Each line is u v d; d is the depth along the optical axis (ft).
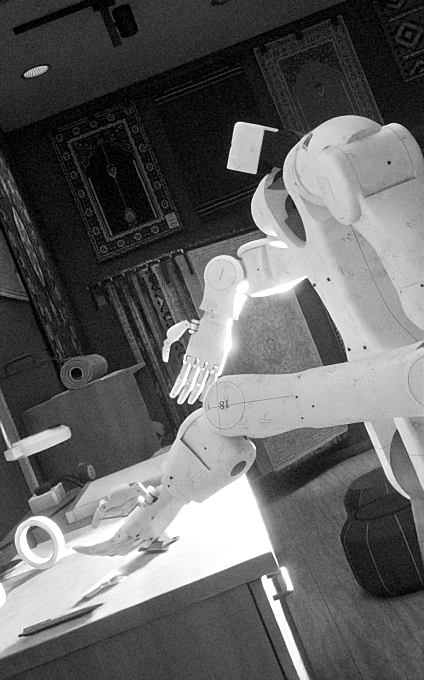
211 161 21.762
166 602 4.311
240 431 4.195
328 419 4.037
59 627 4.435
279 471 21.909
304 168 3.943
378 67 21.870
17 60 17.386
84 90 20.821
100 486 8.330
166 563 4.876
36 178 21.769
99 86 20.961
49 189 21.775
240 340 20.083
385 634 10.815
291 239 4.599
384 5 21.766
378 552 11.695
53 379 15.015
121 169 21.720
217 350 6.058
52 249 21.787
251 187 21.781
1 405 10.493
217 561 4.505
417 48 21.817
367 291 4.309
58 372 15.790
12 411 11.211
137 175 21.727
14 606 5.281
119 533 4.362
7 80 18.243
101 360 13.630
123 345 21.830
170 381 19.756
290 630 6.379
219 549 4.728
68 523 7.589
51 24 16.308
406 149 3.590
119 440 11.516
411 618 10.983
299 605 12.979
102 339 21.821
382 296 4.325
